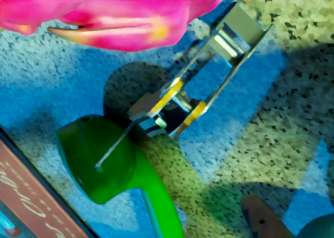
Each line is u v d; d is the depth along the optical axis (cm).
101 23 9.6
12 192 59.9
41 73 33.2
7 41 32.8
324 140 21.7
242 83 22.2
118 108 30.5
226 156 27.2
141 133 31.0
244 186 28.4
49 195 51.5
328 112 20.3
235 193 29.5
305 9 17.4
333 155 22.0
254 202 13.3
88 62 28.6
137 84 27.3
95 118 29.5
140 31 9.8
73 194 47.9
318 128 21.4
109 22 9.7
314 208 25.8
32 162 48.2
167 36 10.4
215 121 25.5
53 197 51.3
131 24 9.7
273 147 24.2
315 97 20.2
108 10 9.5
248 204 13.3
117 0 9.3
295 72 19.8
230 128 25.1
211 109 24.9
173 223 33.3
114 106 30.6
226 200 30.8
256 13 18.9
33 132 42.1
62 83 32.5
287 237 11.6
